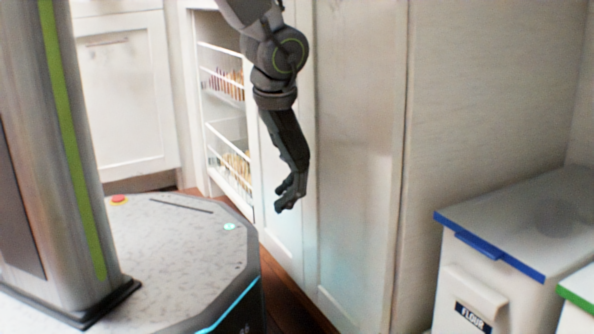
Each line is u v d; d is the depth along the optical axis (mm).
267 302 1097
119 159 1573
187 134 1675
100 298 678
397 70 554
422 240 664
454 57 577
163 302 707
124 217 985
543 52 662
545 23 643
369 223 678
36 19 517
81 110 607
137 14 1434
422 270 688
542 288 479
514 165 715
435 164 624
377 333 718
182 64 1581
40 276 649
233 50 1517
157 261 820
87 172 630
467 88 606
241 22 542
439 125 603
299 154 671
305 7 718
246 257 829
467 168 659
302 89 787
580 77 727
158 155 1635
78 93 597
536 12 626
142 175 1706
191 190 1728
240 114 1606
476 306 540
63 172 590
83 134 615
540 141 730
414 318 723
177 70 1579
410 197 622
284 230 1022
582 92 729
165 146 1629
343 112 697
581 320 427
